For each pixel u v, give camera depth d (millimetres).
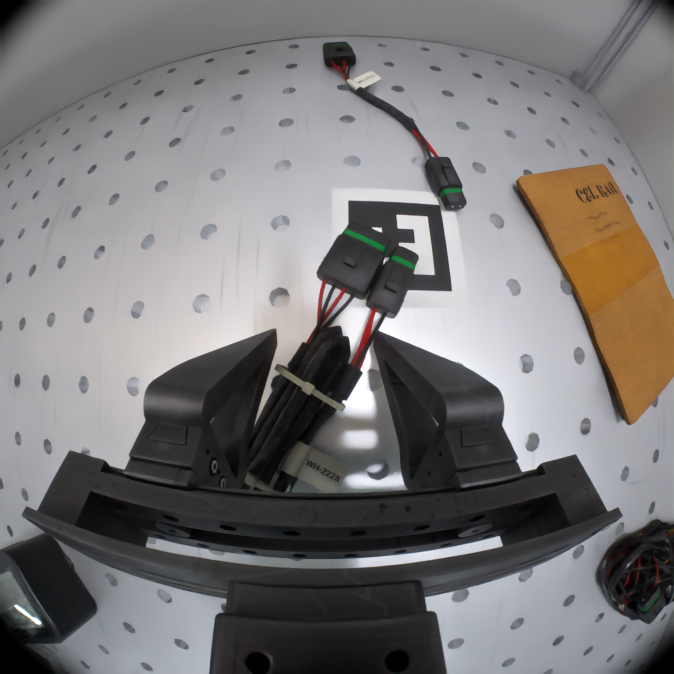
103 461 55
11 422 137
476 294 169
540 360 161
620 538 131
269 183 182
